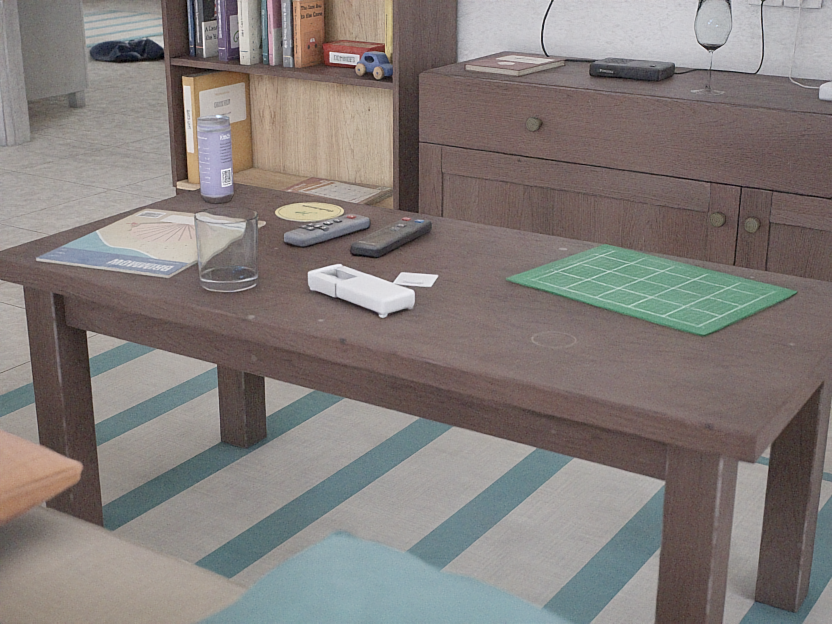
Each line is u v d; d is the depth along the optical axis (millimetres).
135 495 2064
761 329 1507
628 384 1349
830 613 1746
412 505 2034
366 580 830
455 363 1404
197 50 3635
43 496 1081
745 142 2625
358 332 1495
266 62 3510
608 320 1535
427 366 1418
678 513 1335
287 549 1904
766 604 1766
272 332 1528
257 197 2084
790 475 1690
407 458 2192
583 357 1422
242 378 2180
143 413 2367
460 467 2160
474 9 3375
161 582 1031
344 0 3557
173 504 2035
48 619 979
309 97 3719
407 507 2027
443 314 1554
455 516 2000
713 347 1452
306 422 2330
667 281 1667
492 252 1797
